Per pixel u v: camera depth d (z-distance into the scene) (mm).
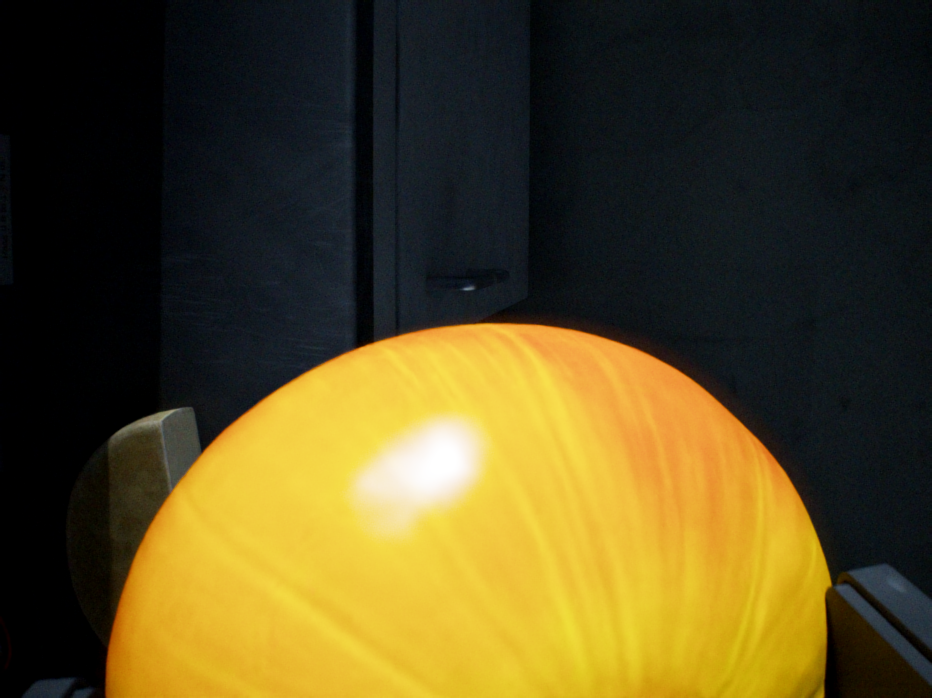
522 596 74
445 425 82
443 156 697
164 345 404
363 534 75
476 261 835
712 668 80
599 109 1228
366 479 78
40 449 425
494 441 81
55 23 397
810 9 1156
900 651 79
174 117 391
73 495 393
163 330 404
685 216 1223
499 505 77
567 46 1226
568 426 84
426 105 642
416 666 71
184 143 391
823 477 1226
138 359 408
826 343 1205
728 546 85
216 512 81
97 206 403
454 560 74
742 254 1214
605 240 1248
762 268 1210
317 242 384
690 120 1206
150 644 78
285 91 379
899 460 1202
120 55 392
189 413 398
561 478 80
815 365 1211
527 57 1112
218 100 385
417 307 636
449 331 99
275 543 76
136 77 392
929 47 1130
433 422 82
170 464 379
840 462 1219
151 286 402
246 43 380
